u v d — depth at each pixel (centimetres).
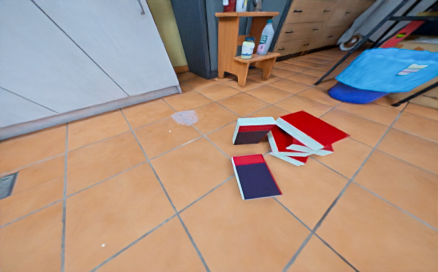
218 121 63.6
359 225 31.7
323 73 114.5
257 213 33.8
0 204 36.1
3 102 44.2
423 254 27.8
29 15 33.9
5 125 49.4
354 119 63.8
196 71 110.9
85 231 31.3
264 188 34.9
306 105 74.1
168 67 66.4
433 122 61.5
